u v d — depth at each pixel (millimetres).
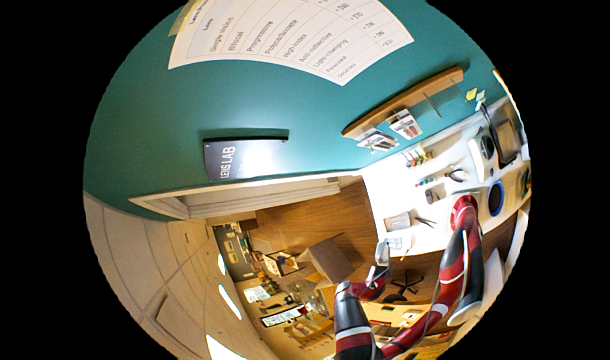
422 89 119
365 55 86
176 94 65
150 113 53
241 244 8199
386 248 482
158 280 237
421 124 288
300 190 1848
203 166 248
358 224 1999
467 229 167
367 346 63
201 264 1784
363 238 1931
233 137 196
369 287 383
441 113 210
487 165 124
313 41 68
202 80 73
